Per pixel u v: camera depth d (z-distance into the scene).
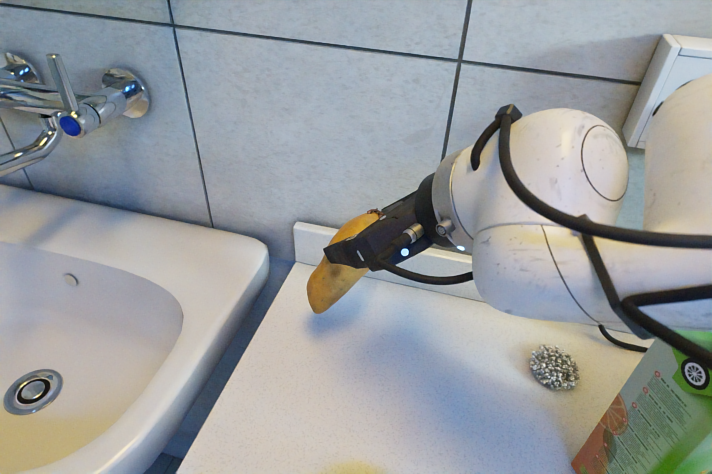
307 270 0.627
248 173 0.593
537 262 0.243
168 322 0.605
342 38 0.460
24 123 0.644
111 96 0.523
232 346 0.847
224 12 0.476
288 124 0.535
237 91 0.526
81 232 0.640
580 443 0.453
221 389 0.952
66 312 0.673
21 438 0.559
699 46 0.362
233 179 0.605
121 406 0.593
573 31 0.404
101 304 0.646
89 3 0.510
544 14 0.402
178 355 0.491
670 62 0.369
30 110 0.531
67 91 0.471
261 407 0.471
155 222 0.662
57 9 0.524
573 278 0.230
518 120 0.285
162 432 0.449
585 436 0.459
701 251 0.197
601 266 0.220
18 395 0.603
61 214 0.669
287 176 0.579
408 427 0.460
